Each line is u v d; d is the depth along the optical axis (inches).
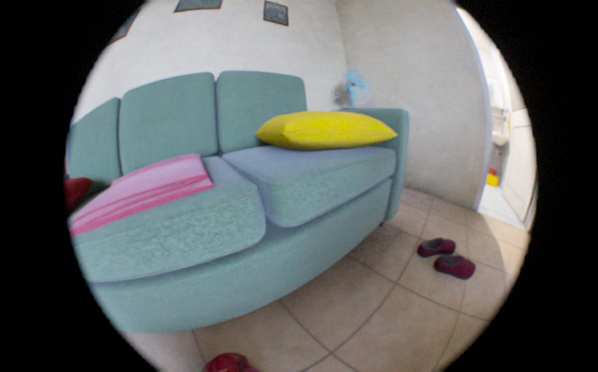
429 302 9.41
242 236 7.39
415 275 14.67
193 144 19.72
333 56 45.26
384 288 14.50
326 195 10.73
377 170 15.34
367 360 5.48
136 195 4.84
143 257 3.80
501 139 21.08
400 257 19.03
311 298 15.05
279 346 8.51
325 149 14.71
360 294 14.58
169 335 5.05
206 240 6.15
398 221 28.53
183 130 18.03
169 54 15.83
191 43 18.15
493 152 32.69
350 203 15.05
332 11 36.84
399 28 24.25
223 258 8.18
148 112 13.06
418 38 21.40
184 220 5.40
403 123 17.94
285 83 27.57
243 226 7.31
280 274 10.99
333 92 48.33
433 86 26.91
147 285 4.15
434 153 34.36
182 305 5.78
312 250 12.66
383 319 10.11
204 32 18.55
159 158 16.31
